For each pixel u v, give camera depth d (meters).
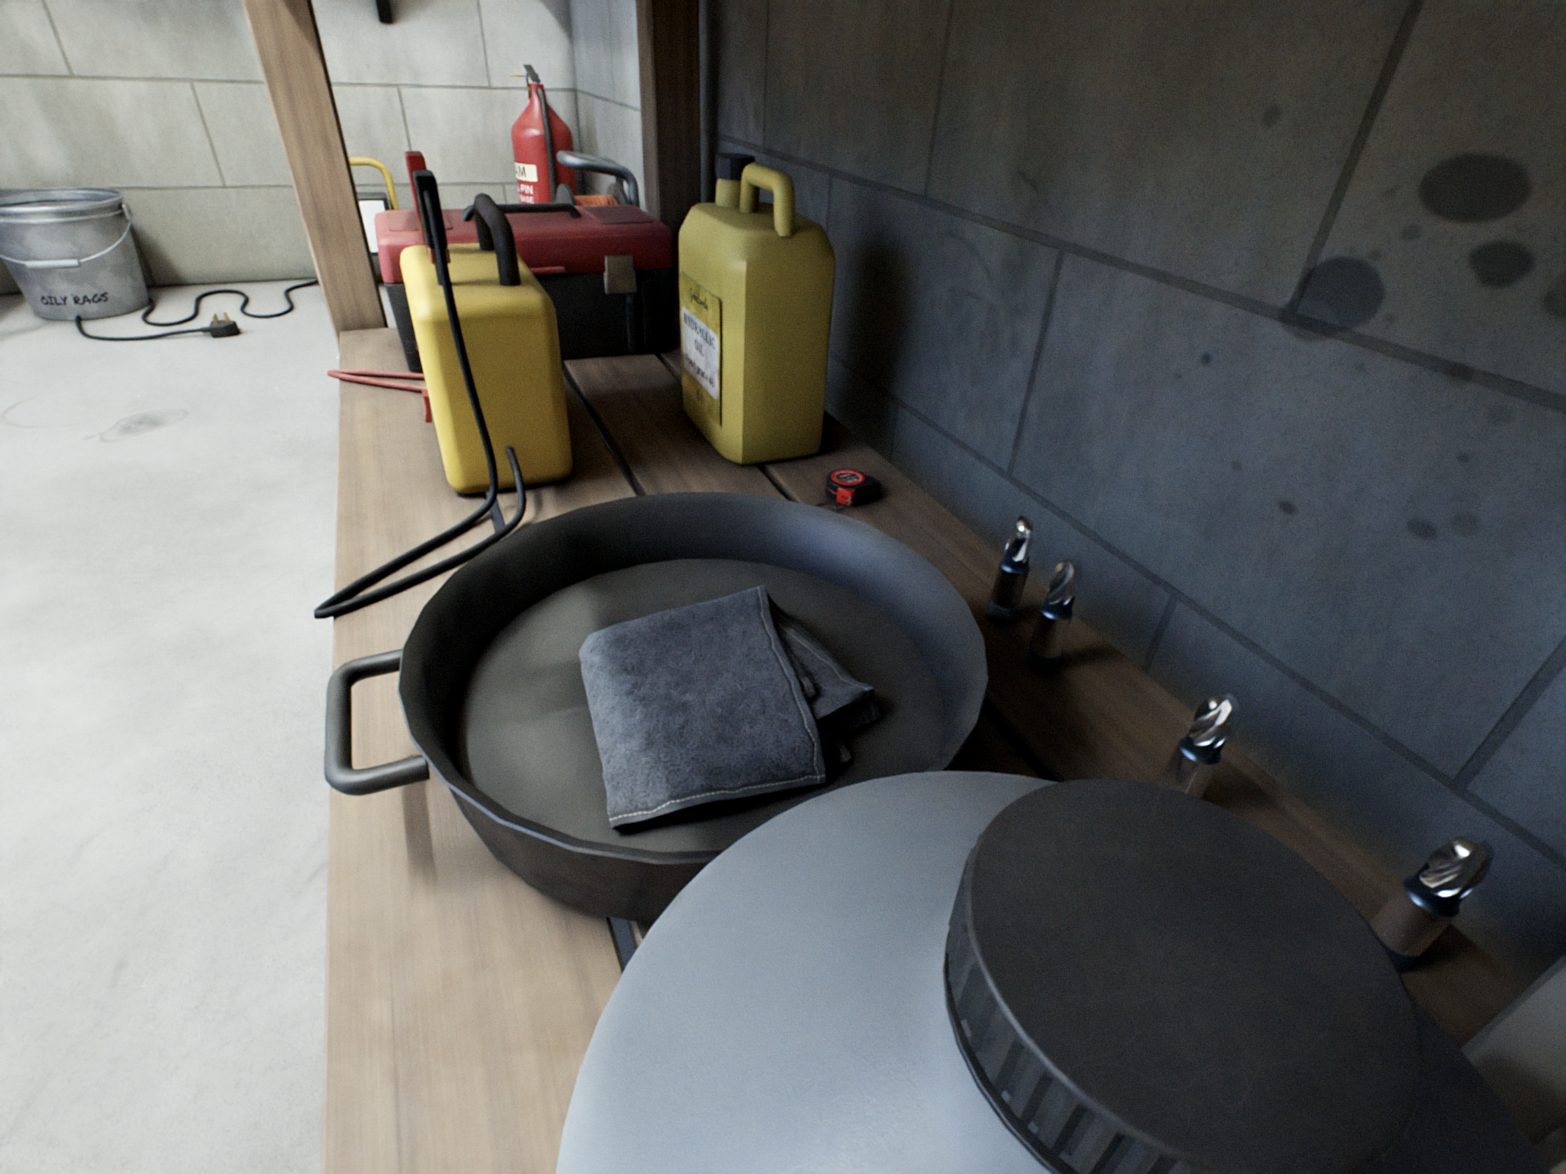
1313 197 0.499
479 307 0.735
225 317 1.744
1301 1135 0.095
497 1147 0.352
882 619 0.626
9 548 1.039
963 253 0.819
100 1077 0.531
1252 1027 0.106
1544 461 0.420
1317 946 0.116
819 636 0.605
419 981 0.411
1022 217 0.733
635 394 1.091
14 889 0.641
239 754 0.767
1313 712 0.568
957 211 0.815
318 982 0.589
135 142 1.878
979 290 0.808
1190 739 0.489
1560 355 0.406
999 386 0.809
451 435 0.786
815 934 0.162
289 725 0.801
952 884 0.162
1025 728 0.584
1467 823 0.490
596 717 0.497
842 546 0.648
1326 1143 0.095
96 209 1.727
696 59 1.255
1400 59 0.443
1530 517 0.431
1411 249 0.457
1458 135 0.426
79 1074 0.532
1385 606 0.508
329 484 1.218
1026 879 0.123
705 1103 0.142
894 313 0.958
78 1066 0.536
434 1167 0.345
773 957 0.161
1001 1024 0.108
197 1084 0.530
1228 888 0.123
